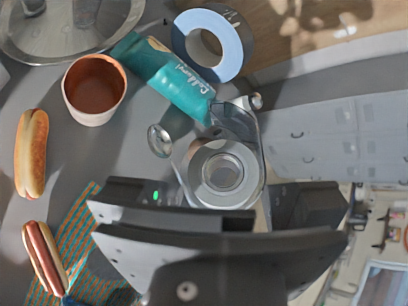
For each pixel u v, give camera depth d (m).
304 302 1.041
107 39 0.231
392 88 0.516
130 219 0.061
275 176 1.838
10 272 0.113
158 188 0.106
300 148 1.297
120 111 0.254
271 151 1.550
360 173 1.060
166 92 0.263
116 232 0.055
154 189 0.099
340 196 0.070
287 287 0.064
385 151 0.769
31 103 0.165
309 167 1.410
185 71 0.250
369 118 0.719
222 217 0.064
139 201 0.080
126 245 0.054
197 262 0.052
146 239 0.053
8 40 0.115
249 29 0.232
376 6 0.398
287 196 0.094
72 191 0.206
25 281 0.127
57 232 0.181
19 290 0.113
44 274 0.139
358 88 0.703
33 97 0.167
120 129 0.255
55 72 0.185
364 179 1.071
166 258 0.055
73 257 0.190
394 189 1.283
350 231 1.527
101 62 0.182
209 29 0.227
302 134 1.150
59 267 0.154
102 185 0.235
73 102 0.206
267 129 1.351
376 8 0.407
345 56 0.865
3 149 0.137
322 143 1.111
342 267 1.316
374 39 0.621
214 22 0.213
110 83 0.235
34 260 0.132
